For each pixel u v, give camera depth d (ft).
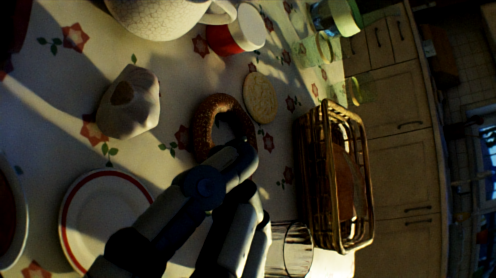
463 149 6.257
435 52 5.906
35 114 0.787
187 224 0.364
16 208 0.634
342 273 2.091
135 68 0.931
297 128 1.850
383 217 5.285
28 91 0.777
